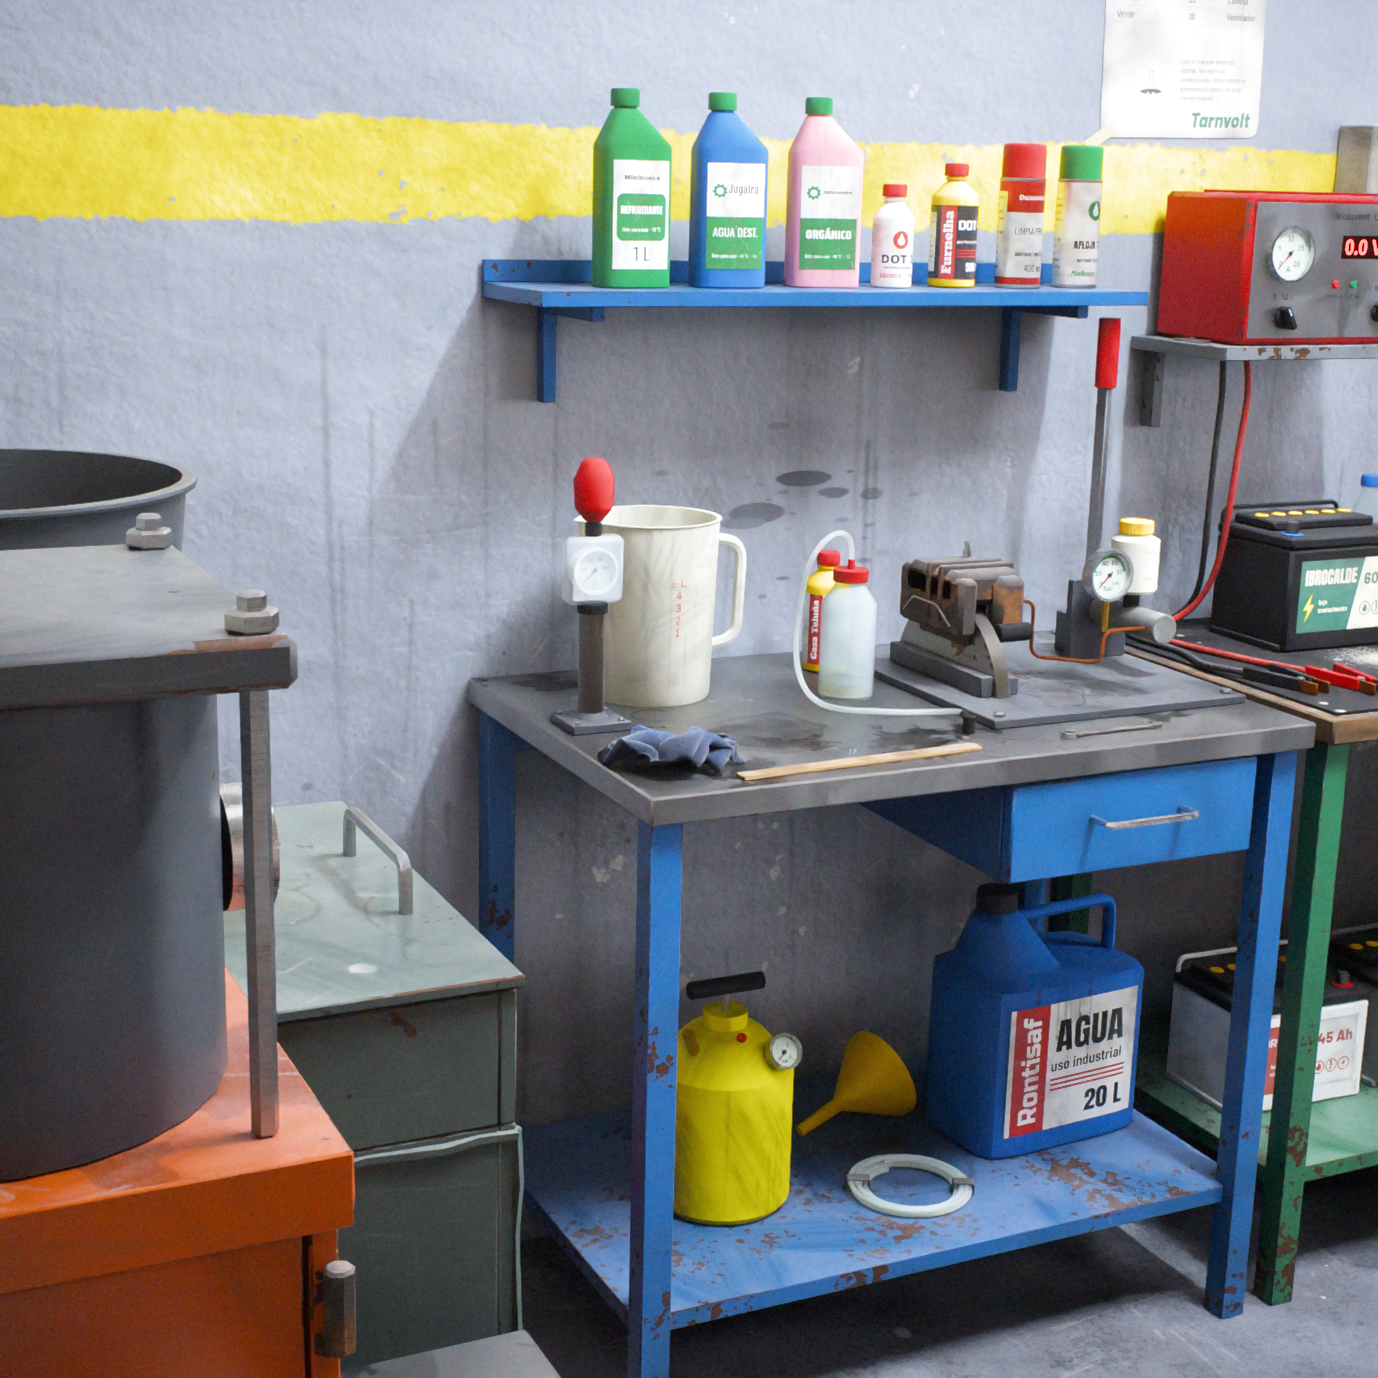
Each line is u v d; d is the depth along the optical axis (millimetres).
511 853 2914
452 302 2758
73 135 2507
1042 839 2613
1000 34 3023
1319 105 3300
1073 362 3208
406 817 2898
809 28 2891
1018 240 2933
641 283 2698
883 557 3139
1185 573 3396
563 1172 2924
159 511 1873
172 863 857
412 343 2747
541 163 2768
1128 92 3138
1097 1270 3092
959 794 2688
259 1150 863
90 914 825
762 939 3201
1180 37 3156
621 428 2905
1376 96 3345
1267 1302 3009
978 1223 2810
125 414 2608
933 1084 3073
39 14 2461
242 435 2678
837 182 2796
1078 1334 2919
